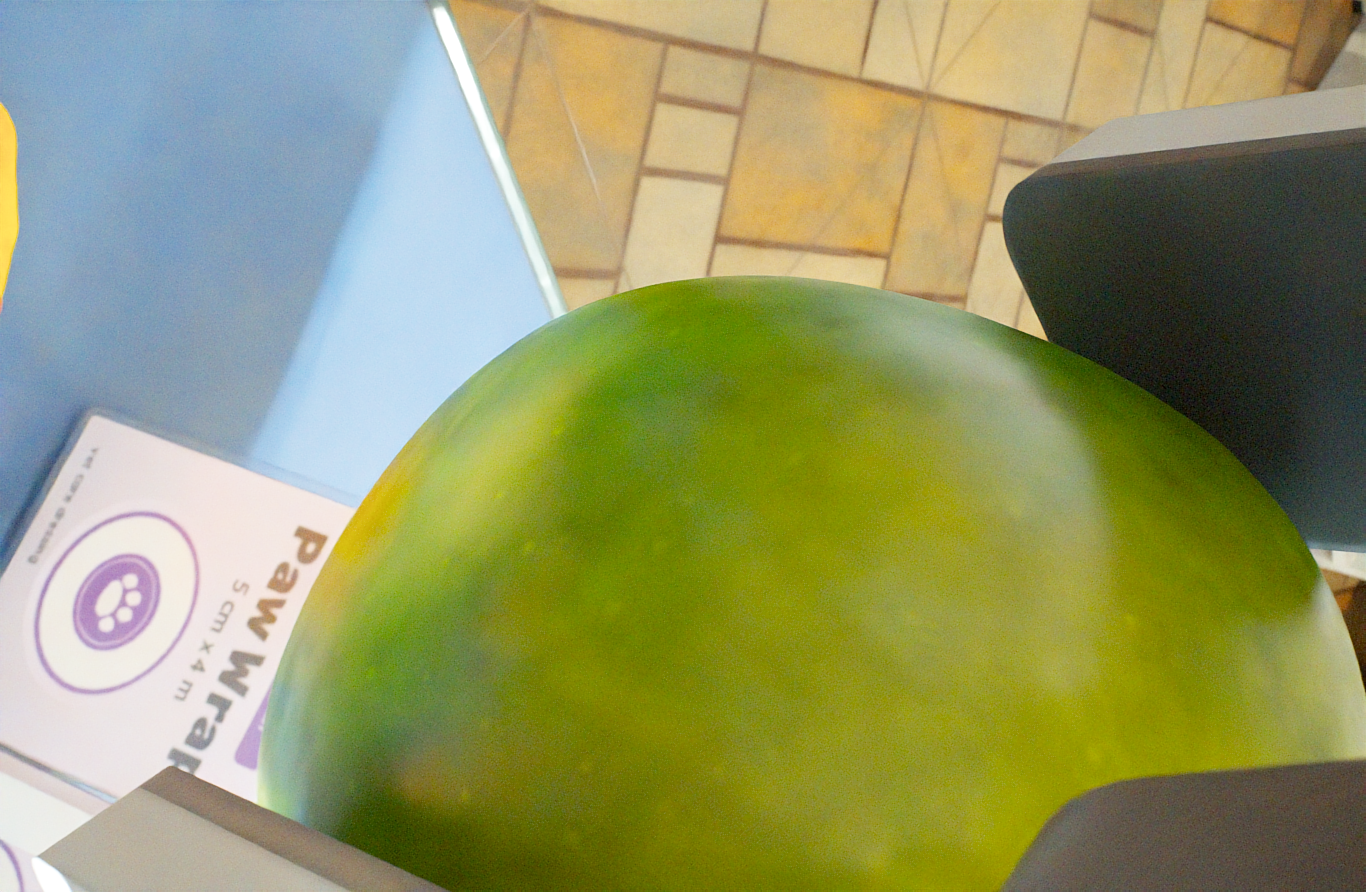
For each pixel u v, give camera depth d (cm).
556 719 9.6
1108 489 10.0
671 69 221.0
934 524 9.6
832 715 9.2
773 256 244.6
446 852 9.8
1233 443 12.2
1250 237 11.2
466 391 11.8
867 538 9.6
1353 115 10.7
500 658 9.9
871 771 9.1
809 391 10.1
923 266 272.2
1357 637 458.7
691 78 224.1
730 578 9.6
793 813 9.1
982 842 9.0
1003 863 9.0
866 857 9.0
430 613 10.3
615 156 217.3
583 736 9.5
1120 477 10.1
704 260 234.1
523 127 205.1
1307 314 11.2
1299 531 12.2
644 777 9.3
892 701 9.2
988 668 9.3
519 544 10.1
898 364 10.3
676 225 228.5
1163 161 11.4
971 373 10.4
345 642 10.8
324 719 10.7
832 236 253.4
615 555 9.8
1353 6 364.8
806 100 241.9
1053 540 9.7
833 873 9.1
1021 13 275.8
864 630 9.3
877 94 253.4
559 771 9.5
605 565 9.8
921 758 9.1
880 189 259.3
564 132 210.1
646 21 215.8
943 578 9.5
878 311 10.8
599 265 219.7
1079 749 9.2
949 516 9.6
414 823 9.9
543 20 203.5
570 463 10.3
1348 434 11.5
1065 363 11.0
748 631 9.4
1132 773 9.2
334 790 10.4
